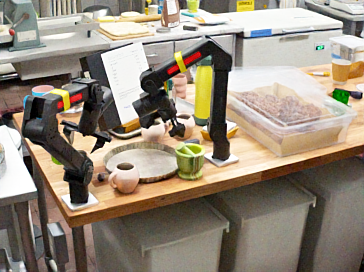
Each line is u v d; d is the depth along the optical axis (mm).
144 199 1762
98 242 2465
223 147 1957
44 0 4962
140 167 1949
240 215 2062
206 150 2079
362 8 4429
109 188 1818
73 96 1559
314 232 2386
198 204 2161
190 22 4002
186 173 1870
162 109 1886
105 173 1910
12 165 1975
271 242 2182
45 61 3426
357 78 2875
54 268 2511
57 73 3493
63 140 1548
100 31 3706
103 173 1868
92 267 2868
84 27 3554
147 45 3625
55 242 1745
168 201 1807
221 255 2301
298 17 4400
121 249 2146
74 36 3645
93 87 1644
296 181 2435
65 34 3697
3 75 5693
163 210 2120
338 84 2778
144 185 1838
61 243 1757
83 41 3524
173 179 1877
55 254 1761
